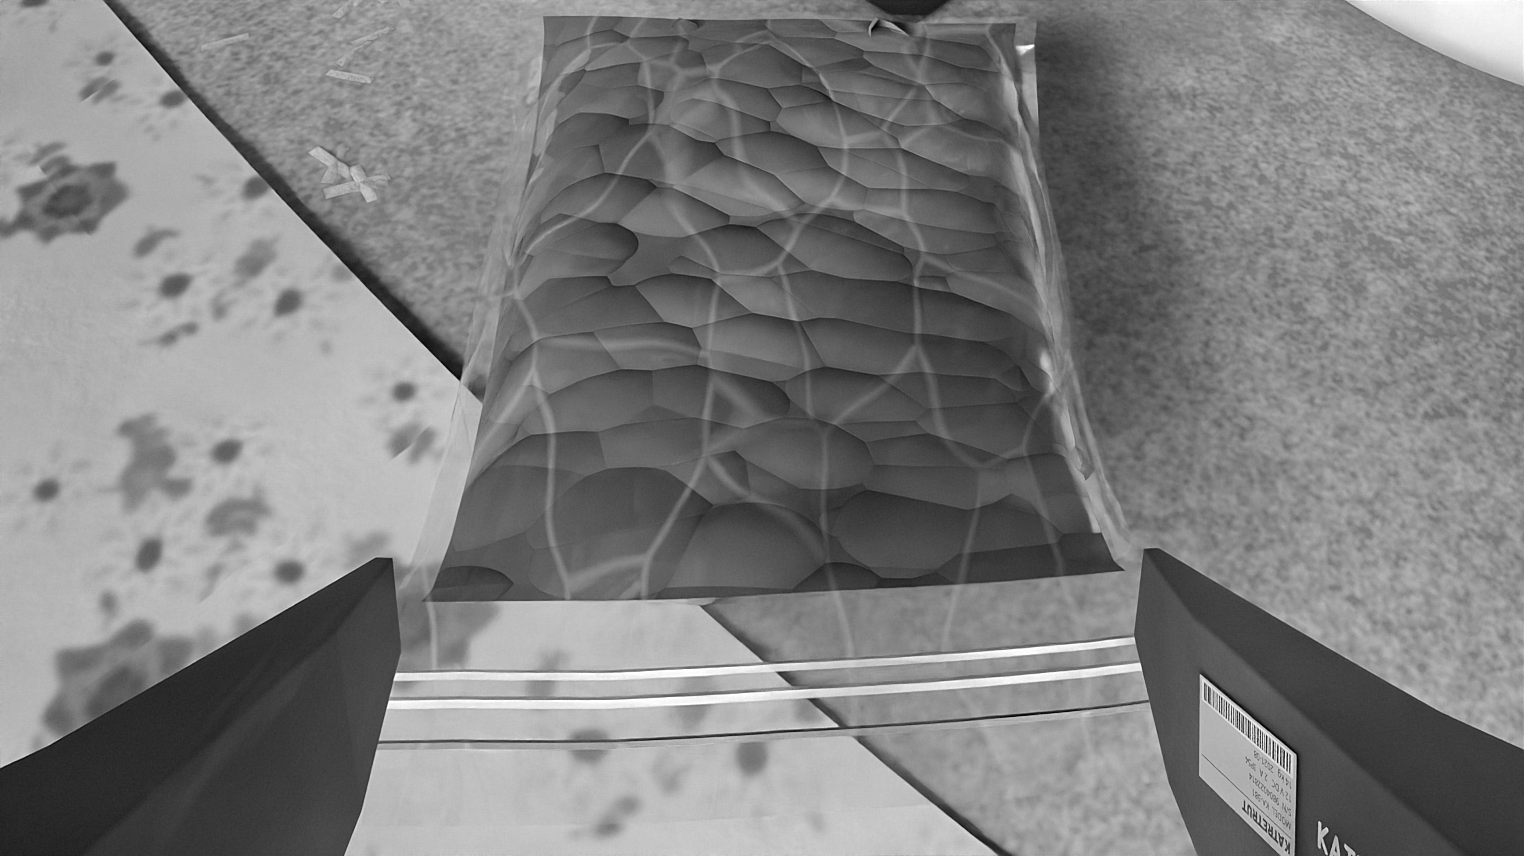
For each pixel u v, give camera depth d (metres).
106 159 0.195
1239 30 0.277
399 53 0.228
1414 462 0.198
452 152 0.213
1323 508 0.189
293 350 0.176
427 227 0.200
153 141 0.200
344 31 0.230
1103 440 0.192
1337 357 0.212
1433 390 0.210
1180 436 0.195
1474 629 0.177
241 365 0.173
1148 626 0.117
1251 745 0.094
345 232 0.196
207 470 0.160
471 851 0.132
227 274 0.183
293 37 0.226
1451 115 0.267
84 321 0.172
